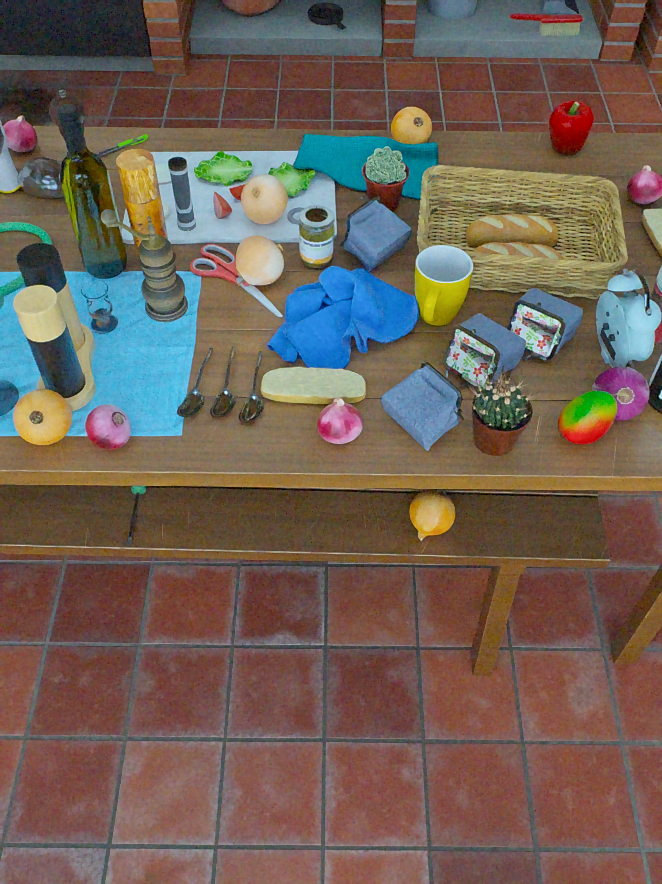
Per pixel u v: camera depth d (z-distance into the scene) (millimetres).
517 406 1167
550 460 1235
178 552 1492
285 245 1516
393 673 1822
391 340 1358
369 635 1874
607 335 1327
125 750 1720
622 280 1265
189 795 1668
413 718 1764
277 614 1902
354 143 1678
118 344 1365
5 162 1553
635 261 1499
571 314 1324
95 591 1933
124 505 1538
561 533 1511
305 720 1759
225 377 1310
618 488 1241
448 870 1591
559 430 1237
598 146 1707
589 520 1528
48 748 1720
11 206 1576
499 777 1694
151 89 3188
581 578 1963
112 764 1702
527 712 1773
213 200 1552
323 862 1599
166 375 1327
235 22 3356
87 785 1678
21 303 1150
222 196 1581
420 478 1224
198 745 1726
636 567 1984
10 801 1660
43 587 1938
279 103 3139
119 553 1499
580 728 1754
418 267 1324
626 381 1226
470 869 1593
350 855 1605
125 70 3260
